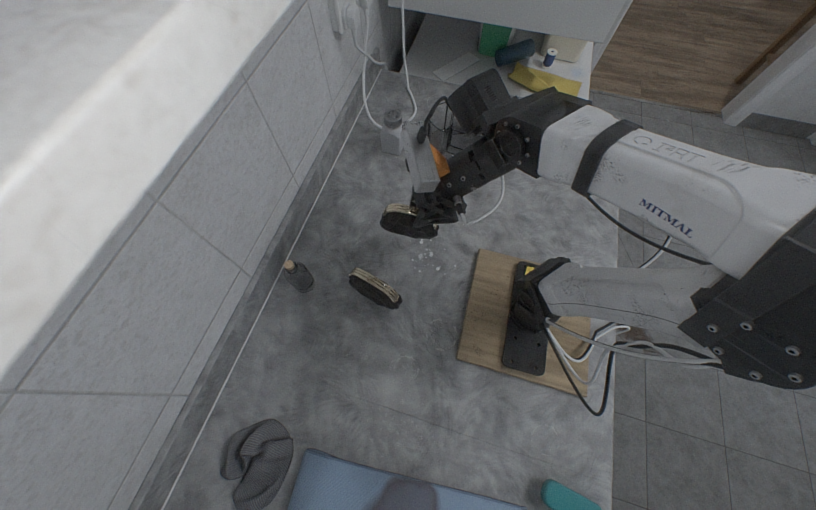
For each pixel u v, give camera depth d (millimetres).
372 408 533
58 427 313
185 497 483
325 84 641
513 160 345
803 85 1734
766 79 1787
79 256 54
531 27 727
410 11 1056
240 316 543
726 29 2420
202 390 496
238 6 72
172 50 60
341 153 765
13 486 288
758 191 205
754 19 2472
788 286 187
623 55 2296
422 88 859
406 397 540
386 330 588
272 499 475
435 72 955
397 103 835
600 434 516
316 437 516
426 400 538
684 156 239
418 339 581
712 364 265
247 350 574
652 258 429
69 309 294
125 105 55
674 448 1276
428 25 1058
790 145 1937
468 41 1022
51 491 323
